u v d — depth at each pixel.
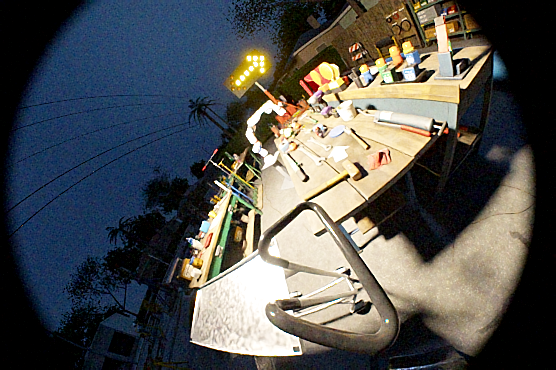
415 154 0.262
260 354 0.156
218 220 1.489
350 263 0.186
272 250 0.406
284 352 0.148
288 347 0.154
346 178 0.471
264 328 0.221
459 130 0.284
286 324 0.114
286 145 1.131
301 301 0.214
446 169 0.310
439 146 0.418
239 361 0.467
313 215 0.497
